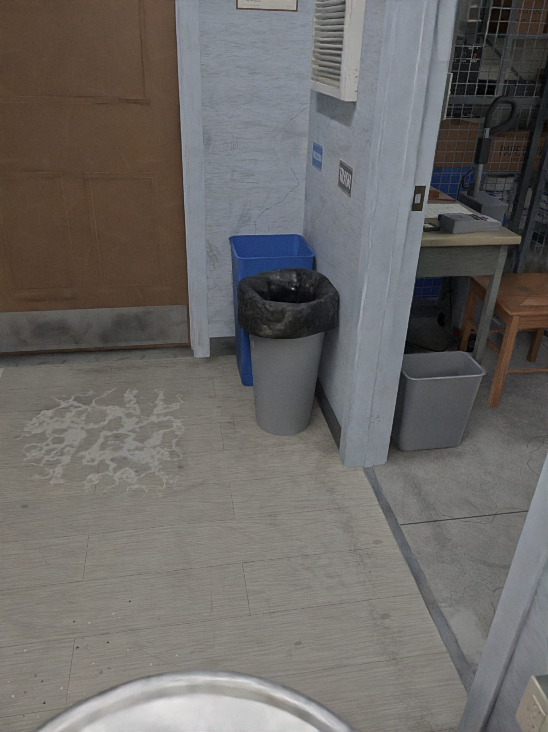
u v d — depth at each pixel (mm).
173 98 2324
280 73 2258
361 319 1826
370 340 1861
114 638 1489
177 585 1637
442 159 2914
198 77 2205
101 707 610
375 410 1989
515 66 4306
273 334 1981
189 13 2099
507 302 2334
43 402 2419
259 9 2139
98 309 2700
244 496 1961
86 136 2338
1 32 2122
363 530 1840
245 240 2513
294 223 2560
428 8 1414
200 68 2192
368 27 1630
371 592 1635
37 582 1633
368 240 1701
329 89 1871
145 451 2156
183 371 2674
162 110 2338
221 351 2805
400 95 1512
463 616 1575
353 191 1847
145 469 2067
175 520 1855
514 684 1083
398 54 1463
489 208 2582
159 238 2582
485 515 1914
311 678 1411
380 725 1319
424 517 1898
